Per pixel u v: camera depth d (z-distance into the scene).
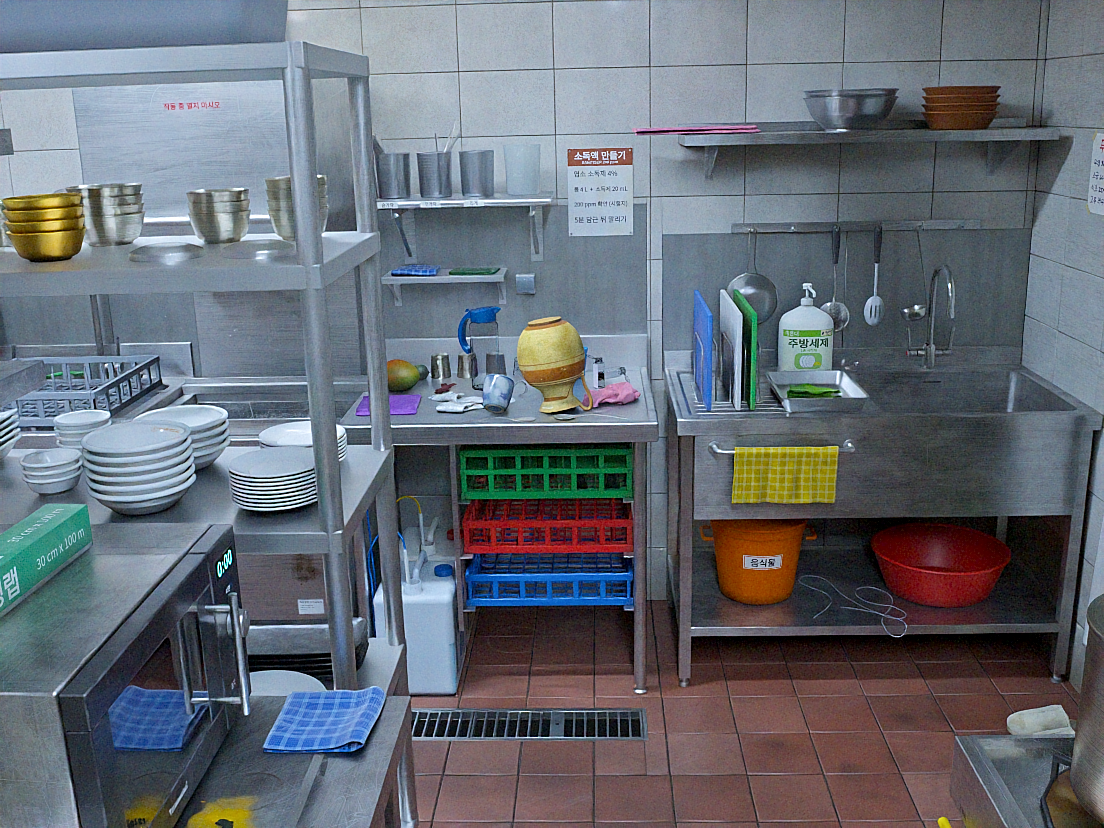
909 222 3.525
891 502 3.148
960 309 3.628
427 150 3.556
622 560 3.619
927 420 3.074
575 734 3.244
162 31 1.529
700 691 3.323
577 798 2.818
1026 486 3.120
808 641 3.612
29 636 1.244
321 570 3.233
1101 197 3.044
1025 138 3.207
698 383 3.432
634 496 3.158
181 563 1.448
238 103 2.881
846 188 3.538
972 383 3.587
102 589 1.367
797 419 3.087
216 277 1.552
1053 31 3.342
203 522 1.701
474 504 3.483
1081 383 3.199
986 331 3.644
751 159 3.525
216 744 1.500
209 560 1.488
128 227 1.848
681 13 3.415
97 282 1.560
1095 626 1.883
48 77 1.488
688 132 3.326
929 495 3.138
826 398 3.127
